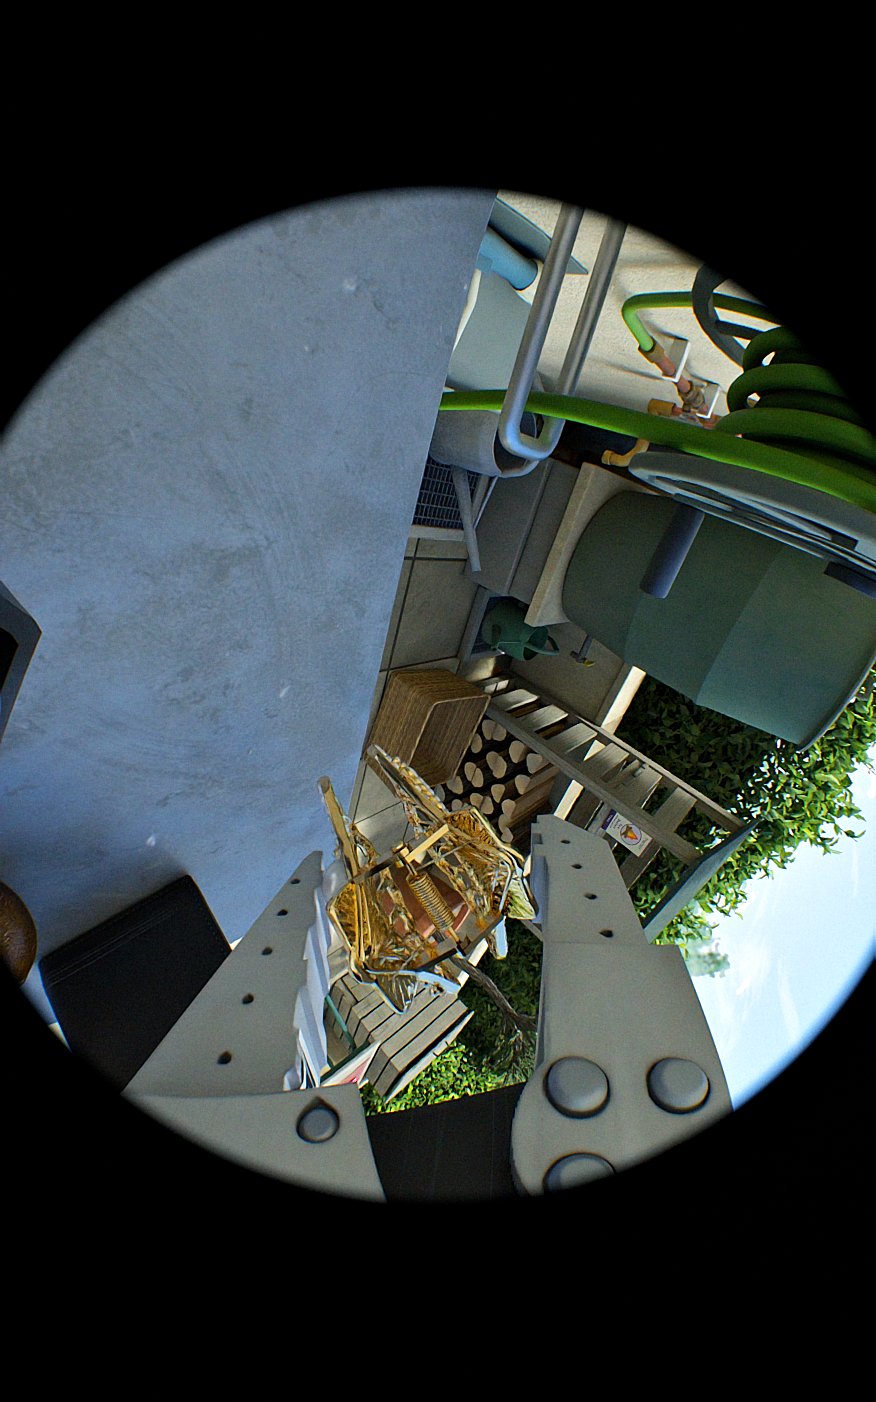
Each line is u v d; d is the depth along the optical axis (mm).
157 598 153
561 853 93
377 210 124
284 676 213
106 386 108
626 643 1270
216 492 148
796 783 1782
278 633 198
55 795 161
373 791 1957
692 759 2104
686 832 2287
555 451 1574
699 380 652
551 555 1306
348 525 193
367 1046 1532
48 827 164
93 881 193
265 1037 53
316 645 217
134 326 104
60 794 162
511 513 1394
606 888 80
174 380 120
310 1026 64
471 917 2809
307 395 151
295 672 217
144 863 211
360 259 133
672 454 228
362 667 247
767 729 1127
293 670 215
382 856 81
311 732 247
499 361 476
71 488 117
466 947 79
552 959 53
